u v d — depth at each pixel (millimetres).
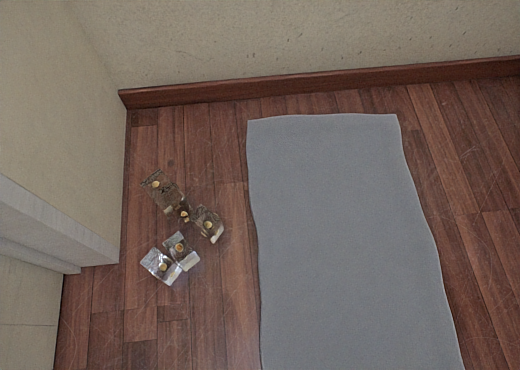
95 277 663
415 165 763
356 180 741
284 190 730
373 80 822
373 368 593
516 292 651
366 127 793
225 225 706
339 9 640
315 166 755
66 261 616
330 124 795
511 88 852
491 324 628
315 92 841
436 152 776
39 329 564
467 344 614
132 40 651
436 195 733
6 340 487
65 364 601
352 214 709
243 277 664
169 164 763
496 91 848
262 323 619
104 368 599
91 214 571
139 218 712
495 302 644
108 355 607
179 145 783
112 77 734
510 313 636
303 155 766
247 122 809
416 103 832
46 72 472
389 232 694
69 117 527
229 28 652
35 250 528
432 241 681
